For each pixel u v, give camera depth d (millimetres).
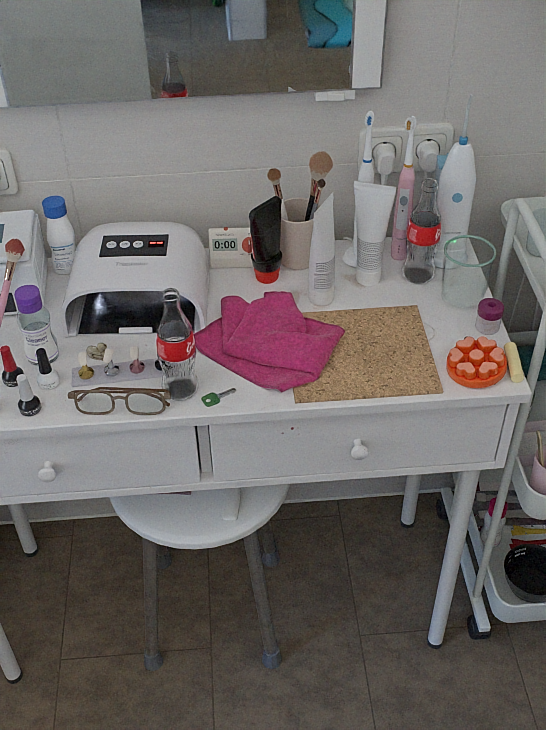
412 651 1793
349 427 1283
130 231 1378
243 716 1702
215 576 1926
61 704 1725
